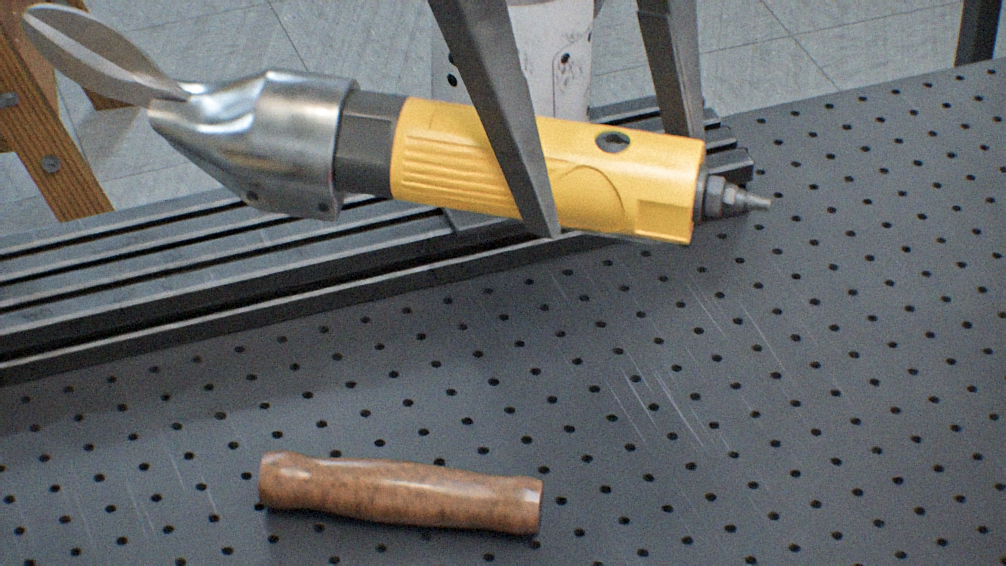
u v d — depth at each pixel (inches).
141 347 50.64
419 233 51.72
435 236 51.78
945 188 55.90
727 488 47.76
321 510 46.62
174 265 50.79
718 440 48.88
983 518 47.09
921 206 55.32
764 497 47.56
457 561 46.06
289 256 51.03
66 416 49.19
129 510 47.02
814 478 48.00
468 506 45.91
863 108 58.49
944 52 114.07
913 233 54.50
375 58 112.84
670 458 48.44
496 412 49.49
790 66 112.80
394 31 114.73
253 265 50.77
